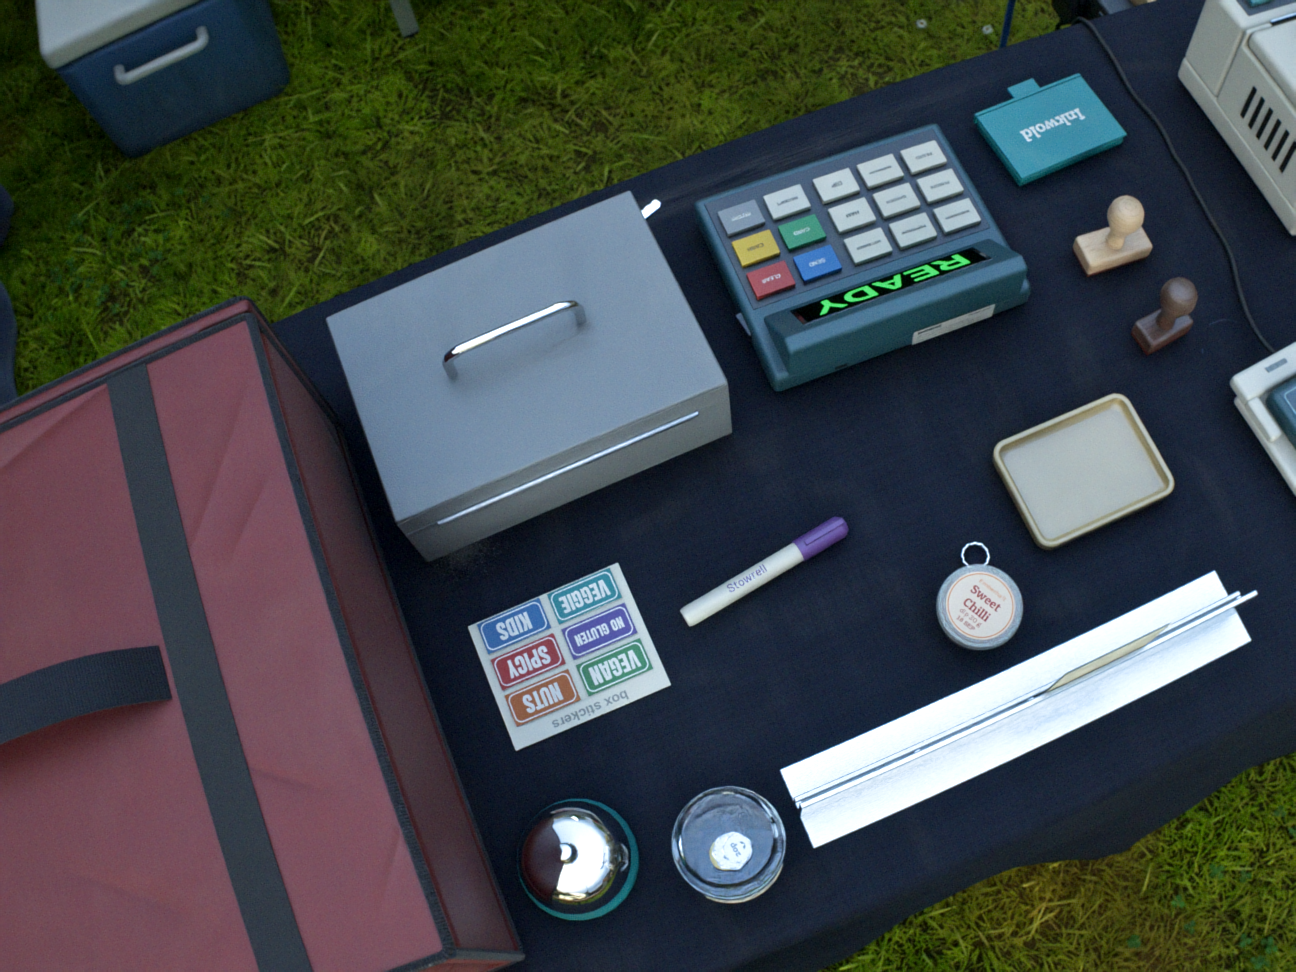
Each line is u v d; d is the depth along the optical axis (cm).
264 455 76.0
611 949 82.8
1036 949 148.1
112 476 76.5
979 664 87.8
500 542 94.2
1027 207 100.8
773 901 83.1
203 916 66.0
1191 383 94.1
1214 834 150.2
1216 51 96.2
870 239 96.7
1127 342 95.7
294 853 67.0
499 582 93.1
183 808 68.4
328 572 73.0
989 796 84.4
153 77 189.7
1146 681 85.7
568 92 200.9
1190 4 107.8
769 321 94.4
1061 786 84.1
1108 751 84.7
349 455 97.3
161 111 197.5
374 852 66.7
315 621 71.8
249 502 74.9
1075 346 95.9
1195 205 99.8
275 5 214.0
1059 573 89.6
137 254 196.9
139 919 66.2
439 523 88.0
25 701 67.5
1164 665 86.0
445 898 68.2
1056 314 97.1
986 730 83.3
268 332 83.8
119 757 69.8
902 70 196.2
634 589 92.0
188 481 75.8
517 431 87.3
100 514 75.6
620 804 86.4
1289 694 84.8
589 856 80.4
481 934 73.0
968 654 88.1
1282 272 96.9
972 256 93.7
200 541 74.3
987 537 91.1
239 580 73.1
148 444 76.9
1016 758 85.1
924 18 200.5
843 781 83.3
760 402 96.4
